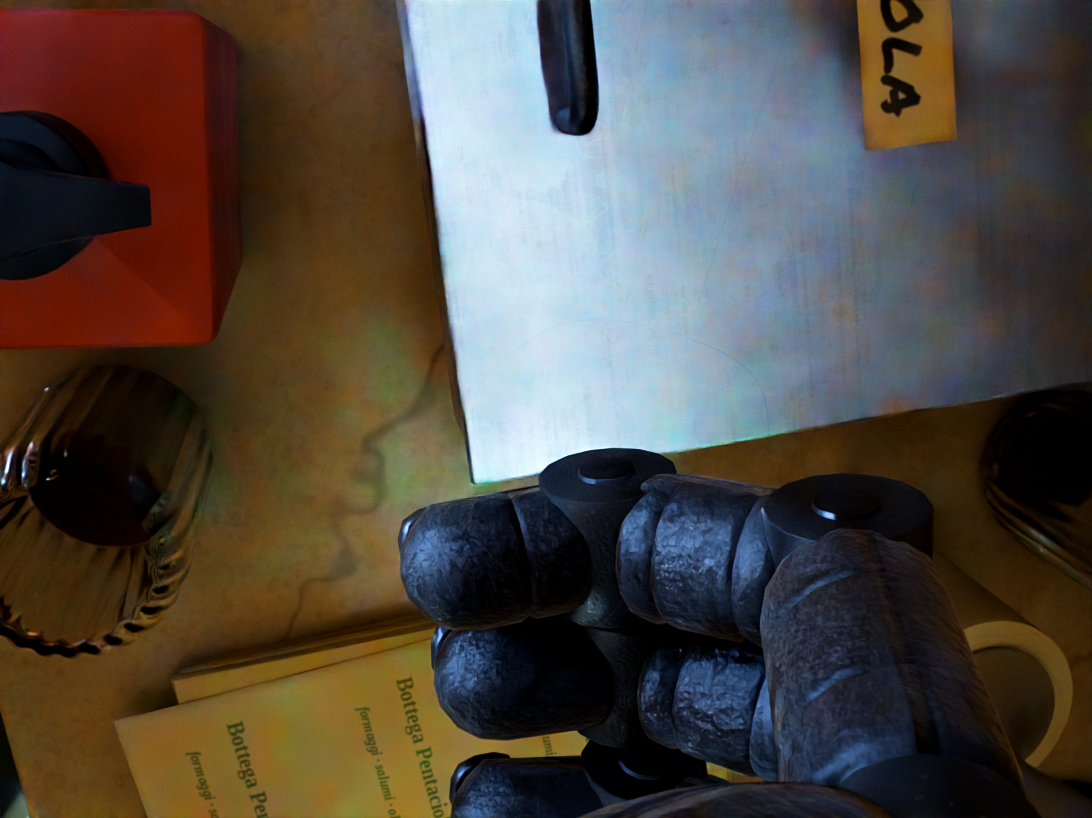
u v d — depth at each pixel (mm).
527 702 147
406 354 443
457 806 154
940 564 445
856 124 387
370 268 433
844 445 482
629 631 148
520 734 150
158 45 285
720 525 130
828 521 125
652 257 386
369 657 452
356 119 419
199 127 292
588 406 395
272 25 407
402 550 140
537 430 394
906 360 410
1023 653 397
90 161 267
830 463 483
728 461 475
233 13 404
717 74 376
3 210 236
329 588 459
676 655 147
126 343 302
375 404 445
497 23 361
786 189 388
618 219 381
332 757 459
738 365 400
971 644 397
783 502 130
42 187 237
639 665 149
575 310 386
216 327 306
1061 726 412
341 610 462
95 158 274
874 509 125
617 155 376
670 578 132
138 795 467
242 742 451
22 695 449
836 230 395
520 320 384
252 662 447
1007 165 399
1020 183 402
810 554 119
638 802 79
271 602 457
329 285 432
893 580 112
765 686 141
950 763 88
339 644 451
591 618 141
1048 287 413
